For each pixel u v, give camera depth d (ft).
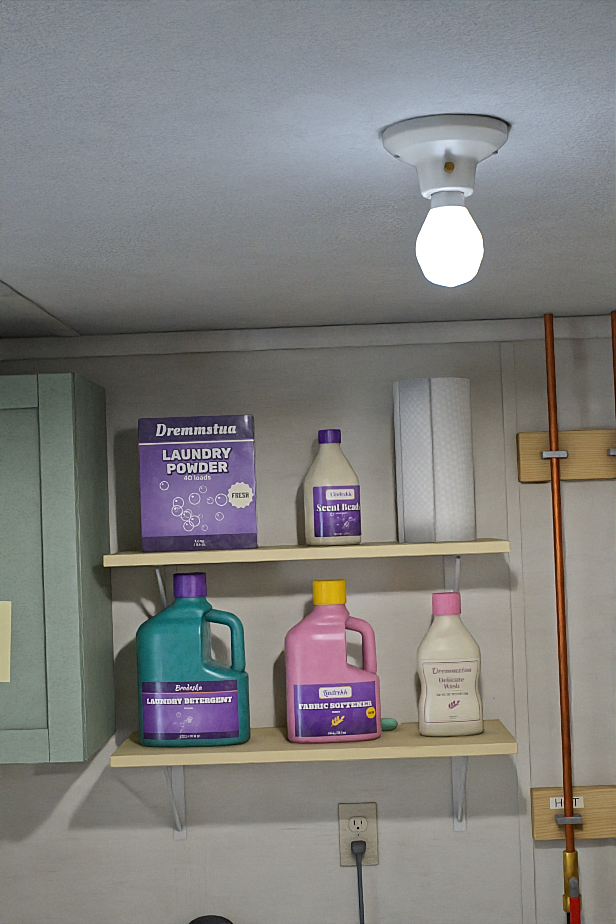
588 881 8.282
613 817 8.169
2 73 3.461
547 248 6.126
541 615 8.341
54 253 5.830
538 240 5.932
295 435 8.405
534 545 8.356
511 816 8.304
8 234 5.408
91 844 8.346
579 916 7.981
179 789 8.334
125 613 8.389
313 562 8.378
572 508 8.359
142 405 8.429
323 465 7.827
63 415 7.377
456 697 7.752
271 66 3.488
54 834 8.352
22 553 7.383
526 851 8.286
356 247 5.947
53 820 8.355
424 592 8.359
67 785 8.360
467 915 8.289
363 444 8.396
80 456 7.527
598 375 8.383
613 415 8.373
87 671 7.494
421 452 7.753
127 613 8.388
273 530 8.389
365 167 4.559
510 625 8.342
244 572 8.383
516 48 3.415
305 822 8.326
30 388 7.386
